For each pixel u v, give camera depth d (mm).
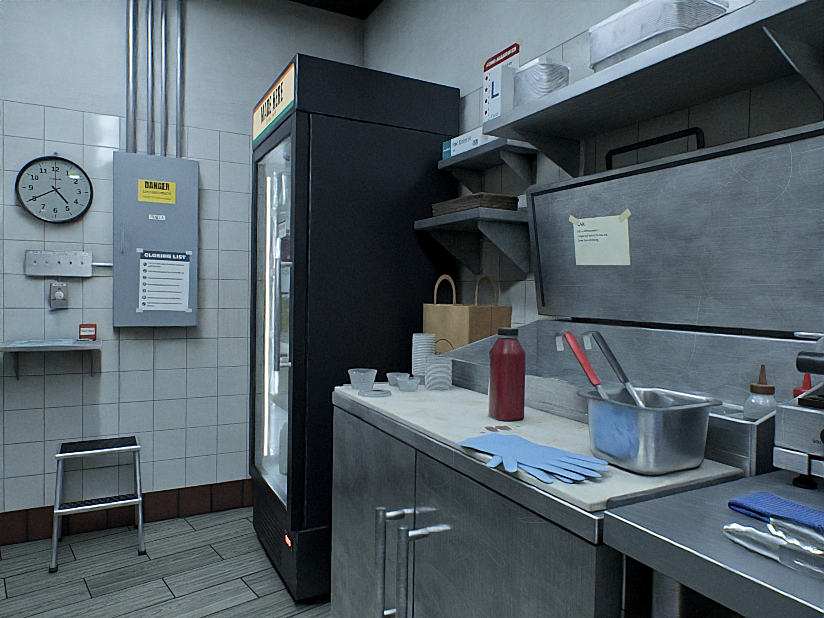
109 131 2637
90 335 2534
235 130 2902
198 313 2848
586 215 1557
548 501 750
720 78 1210
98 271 2636
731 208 1197
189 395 2842
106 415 2672
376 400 1307
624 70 1207
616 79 1228
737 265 1205
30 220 2505
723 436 866
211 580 2237
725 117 1316
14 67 2459
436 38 2496
